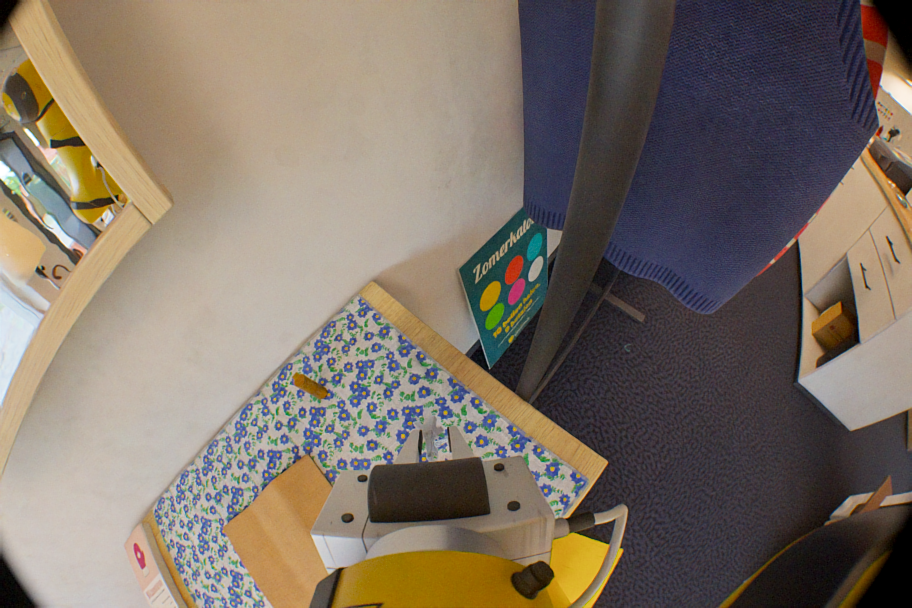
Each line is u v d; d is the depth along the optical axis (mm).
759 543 503
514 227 839
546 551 101
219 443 363
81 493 168
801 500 509
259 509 299
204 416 353
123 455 237
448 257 673
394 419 369
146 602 305
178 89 157
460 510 110
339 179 358
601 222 117
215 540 272
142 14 89
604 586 635
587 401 1041
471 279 793
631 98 70
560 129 378
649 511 757
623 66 63
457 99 423
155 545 245
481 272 814
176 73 146
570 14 239
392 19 264
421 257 595
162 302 242
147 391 256
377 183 410
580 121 352
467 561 69
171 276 241
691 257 364
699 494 731
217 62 169
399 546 87
